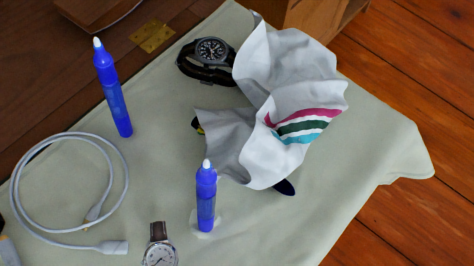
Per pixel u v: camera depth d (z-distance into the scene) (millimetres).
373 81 1503
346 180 482
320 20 1252
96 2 535
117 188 458
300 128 466
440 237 1260
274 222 455
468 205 1314
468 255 1241
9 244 411
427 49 1590
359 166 492
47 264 417
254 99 489
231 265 431
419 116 1451
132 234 437
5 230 428
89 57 534
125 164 467
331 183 481
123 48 544
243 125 462
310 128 474
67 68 524
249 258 436
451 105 1483
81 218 440
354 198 472
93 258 423
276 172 452
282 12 990
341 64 1526
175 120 501
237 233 446
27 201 444
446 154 1391
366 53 1558
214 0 593
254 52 500
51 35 545
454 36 1632
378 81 1504
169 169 473
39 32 546
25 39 539
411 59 1562
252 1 1033
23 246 423
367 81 1501
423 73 1537
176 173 471
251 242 443
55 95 505
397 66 1542
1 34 540
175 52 545
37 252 421
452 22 1665
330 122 516
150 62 536
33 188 451
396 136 511
